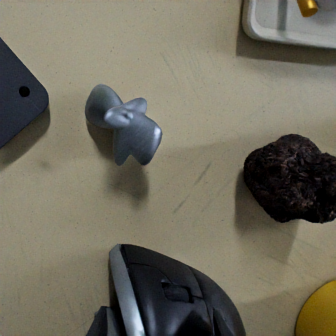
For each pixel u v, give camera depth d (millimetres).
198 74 184
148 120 153
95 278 189
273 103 192
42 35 169
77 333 192
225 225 197
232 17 182
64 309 189
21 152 175
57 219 182
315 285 212
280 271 207
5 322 185
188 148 188
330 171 146
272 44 188
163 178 188
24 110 162
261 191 167
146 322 144
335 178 146
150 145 153
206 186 192
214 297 174
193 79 184
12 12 166
